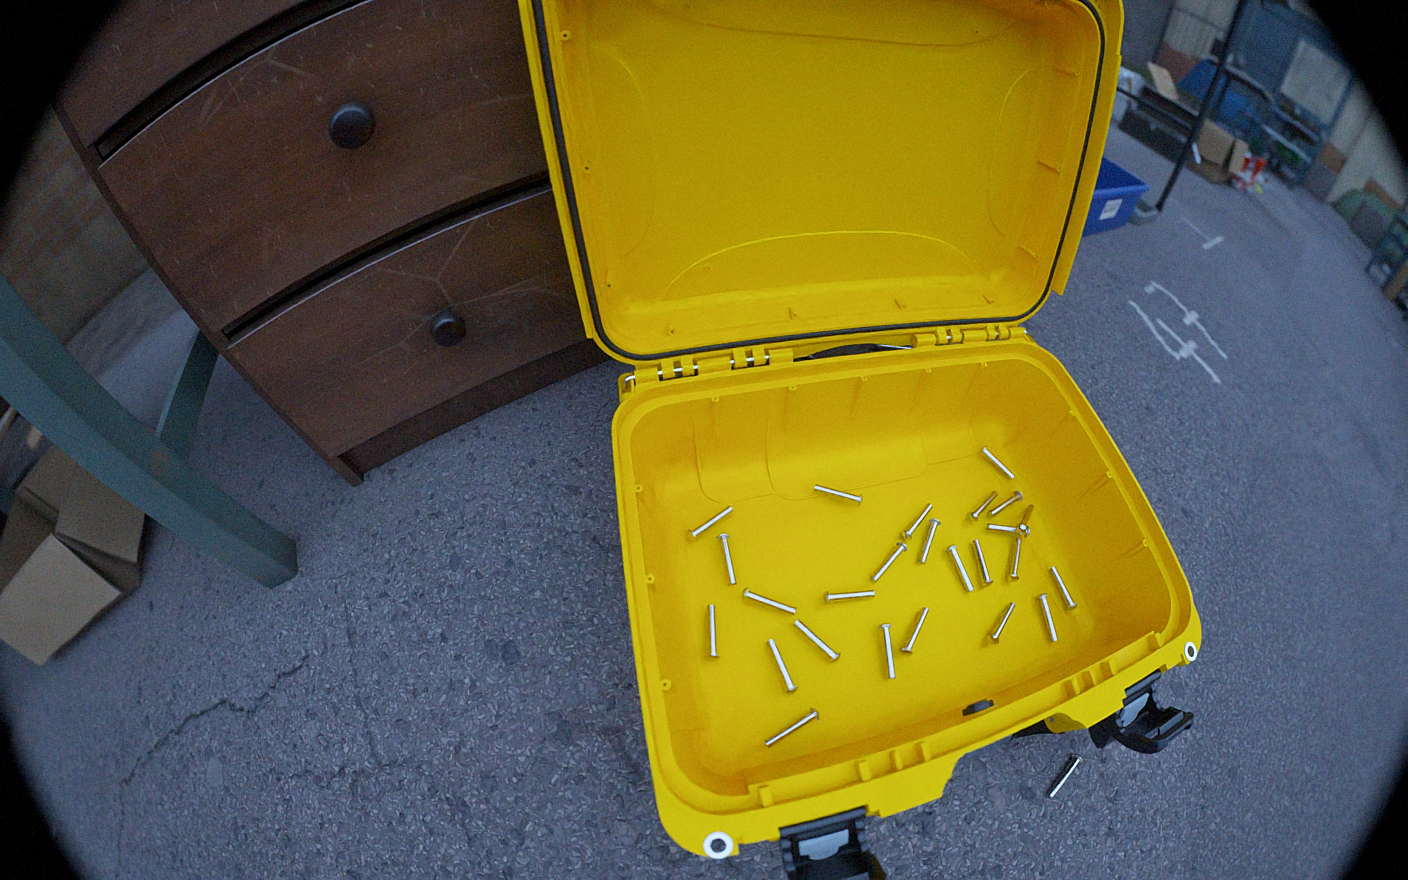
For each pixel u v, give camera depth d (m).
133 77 0.086
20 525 0.269
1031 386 0.404
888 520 0.412
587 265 0.300
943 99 0.286
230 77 0.134
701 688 0.335
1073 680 0.232
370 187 0.247
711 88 0.270
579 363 0.516
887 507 0.419
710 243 0.357
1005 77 0.269
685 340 0.366
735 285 0.386
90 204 0.728
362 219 0.260
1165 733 0.193
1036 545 0.390
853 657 0.349
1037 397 0.402
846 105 0.288
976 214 0.363
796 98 0.281
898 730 0.298
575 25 0.220
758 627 0.365
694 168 0.312
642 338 0.365
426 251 0.308
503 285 0.368
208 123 0.144
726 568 0.383
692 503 0.427
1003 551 0.389
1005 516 0.408
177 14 0.081
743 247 0.362
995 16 0.230
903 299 0.392
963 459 0.445
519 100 0.257
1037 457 0.409
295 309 0.274
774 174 0.323
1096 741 0.245
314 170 0.214
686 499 0.430
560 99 0.220
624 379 0.369
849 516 0.416
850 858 0.209
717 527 0.414
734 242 0.360
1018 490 0.421
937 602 0.369
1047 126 0.287
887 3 0.229
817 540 0.404
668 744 0.239
